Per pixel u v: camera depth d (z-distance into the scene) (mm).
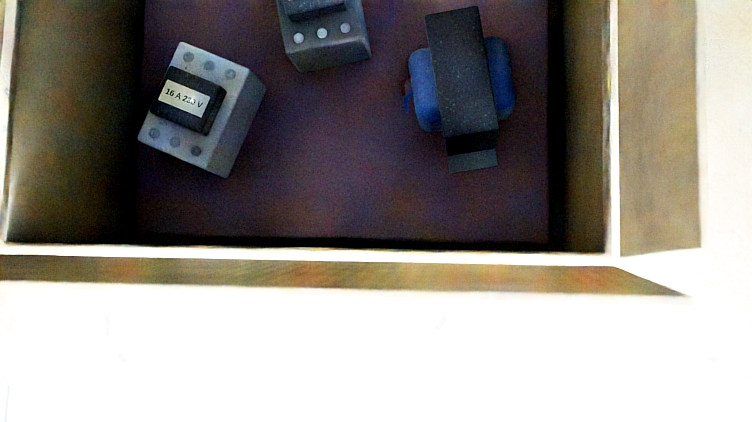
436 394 504
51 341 534
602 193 362
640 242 324
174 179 508
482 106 431
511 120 489
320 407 511
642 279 282
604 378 495
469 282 263
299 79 506
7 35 562
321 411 709
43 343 535
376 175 494
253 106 495
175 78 454
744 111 503
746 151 501
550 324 502
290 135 503
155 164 510
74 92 455
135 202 535
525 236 481
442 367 506
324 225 495
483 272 303
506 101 441
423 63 447
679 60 286
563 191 502
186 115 451
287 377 515
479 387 502
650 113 315
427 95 444
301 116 504
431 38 438
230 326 523
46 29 423
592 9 396
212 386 520
